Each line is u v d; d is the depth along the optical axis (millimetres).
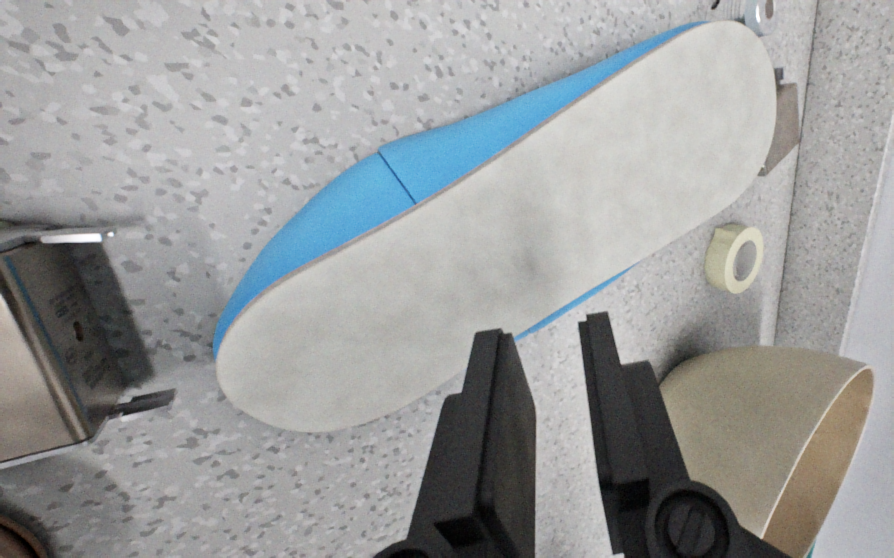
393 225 115
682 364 293
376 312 121
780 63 279
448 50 137
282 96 112
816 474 313
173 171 103
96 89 91
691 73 155
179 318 112
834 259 345
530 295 151
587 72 143
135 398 103
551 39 161
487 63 147
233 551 138
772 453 185
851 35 278
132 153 97
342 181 120
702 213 190
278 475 140
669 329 283
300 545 153
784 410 196
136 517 118
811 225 350
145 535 121
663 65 146
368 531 170
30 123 87
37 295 80
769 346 262
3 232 82
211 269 113
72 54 88
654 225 175
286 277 107
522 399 80
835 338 371
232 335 103
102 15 89
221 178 109
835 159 315
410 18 127
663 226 178
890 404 372
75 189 93
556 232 148
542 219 143
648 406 68
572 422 241
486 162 127
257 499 138
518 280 146
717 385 233
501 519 52
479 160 127
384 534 176
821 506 301
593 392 63
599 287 183
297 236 114
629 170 156
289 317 109
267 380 111
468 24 139
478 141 129
